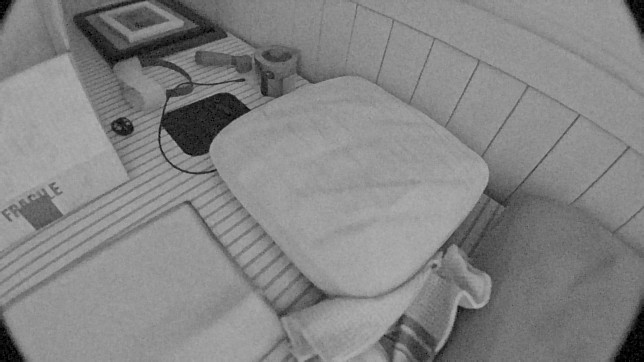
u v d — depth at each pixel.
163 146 0.580
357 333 0.335
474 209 0.564
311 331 0.342
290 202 0.399
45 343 0.325
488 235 0.479
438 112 0.609
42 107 0.335
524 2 0.441
